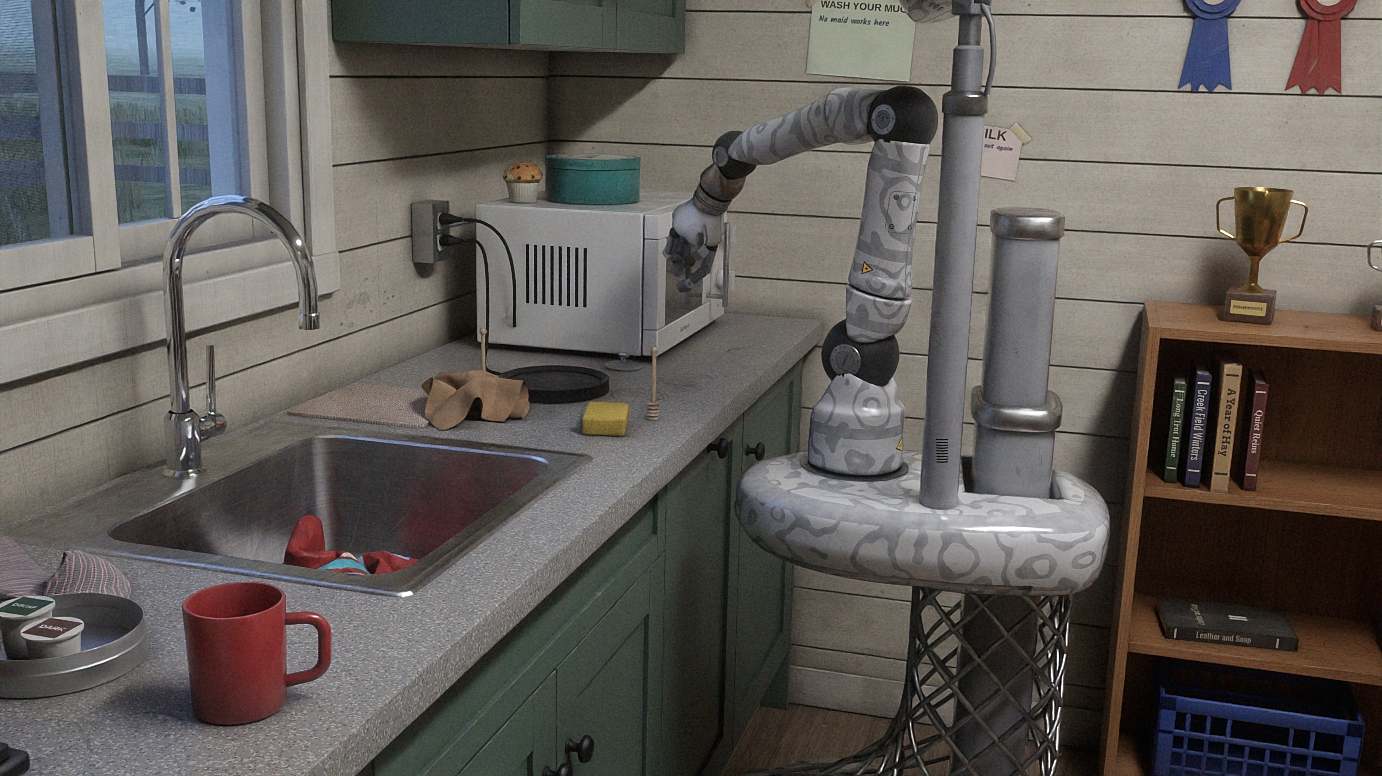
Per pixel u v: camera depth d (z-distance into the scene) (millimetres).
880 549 1792
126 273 1710
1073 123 2673
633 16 2507
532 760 1568
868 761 2122
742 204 2901
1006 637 1879
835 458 1928
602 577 1774
